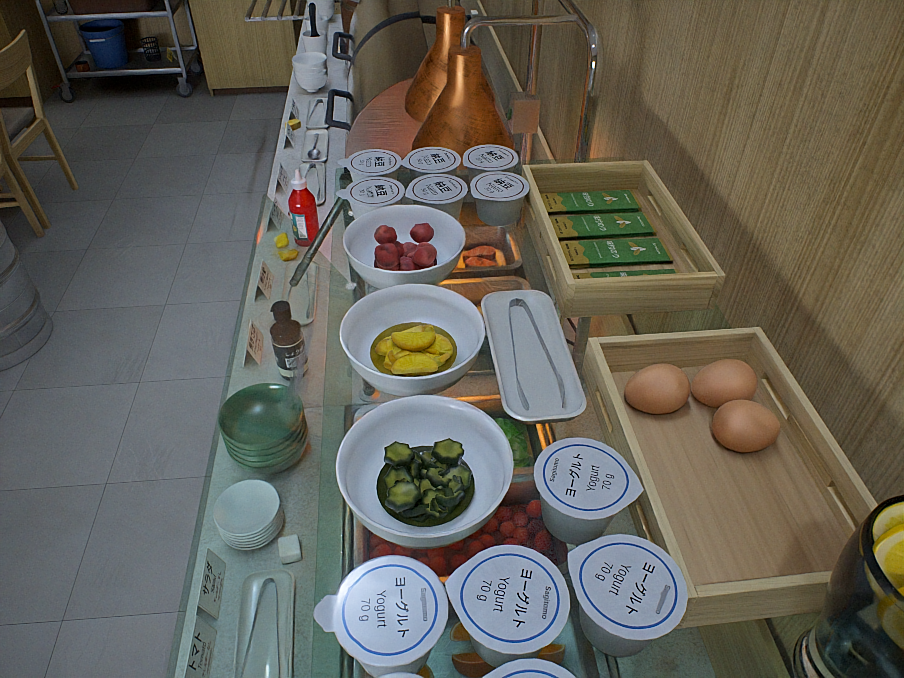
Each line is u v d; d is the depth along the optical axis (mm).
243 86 4333
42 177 3562
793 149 662
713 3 799
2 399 2363
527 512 1063
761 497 528
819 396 646
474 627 402
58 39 4463
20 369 2476
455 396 1226
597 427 1174
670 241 793
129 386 2418
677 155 931
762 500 525
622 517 1038
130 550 1930
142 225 3213
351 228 738
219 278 2903
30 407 2336
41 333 2556
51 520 1999
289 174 1836
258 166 3660
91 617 1778
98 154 3760
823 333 634
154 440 2234
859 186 571
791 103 659
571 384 616
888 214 539
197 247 3078
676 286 685
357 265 692
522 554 438
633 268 755
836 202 603
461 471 521
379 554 1016
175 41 4108
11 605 1798
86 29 4248
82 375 2457
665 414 592
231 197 3412
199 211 3310
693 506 521
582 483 480
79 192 3445
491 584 422
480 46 2513
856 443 596
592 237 795
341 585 421
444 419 556
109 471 2137
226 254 3038
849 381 601
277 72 4298
